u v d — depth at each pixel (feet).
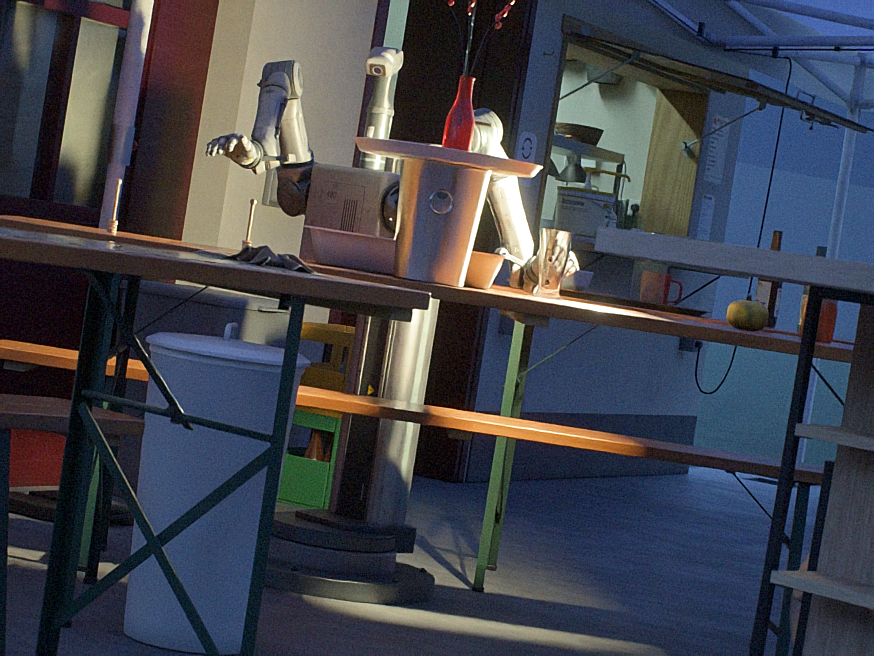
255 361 13.897
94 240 11.439
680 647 17.295
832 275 8.757
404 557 19.981
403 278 14.462
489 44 27.097
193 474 13.957
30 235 10.112
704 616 19.147
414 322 17.818
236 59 22.010
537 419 28.808
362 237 15.056
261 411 14.020
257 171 16.847
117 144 18.976
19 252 9.342
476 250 27.063
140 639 14.131
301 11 22.675
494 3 27.087
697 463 16.725
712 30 30.154
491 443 27.776
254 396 13.975
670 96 32.367
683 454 16.720
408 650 15.398
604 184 33.818
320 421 22.331
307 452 22.466
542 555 21.591
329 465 22.278
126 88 18.970
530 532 23.300
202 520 13.976
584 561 21.619
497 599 18.349
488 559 20.026
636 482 30.947
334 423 22.254
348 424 18.143
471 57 27.207
